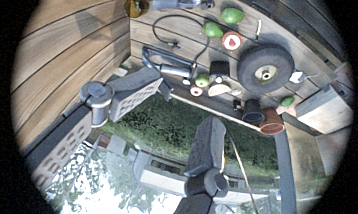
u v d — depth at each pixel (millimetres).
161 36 517
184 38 499
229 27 409
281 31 349
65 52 306
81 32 335
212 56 532
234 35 377
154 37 529
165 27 478
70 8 250
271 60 378
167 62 630
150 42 556
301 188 7553
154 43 556
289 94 548
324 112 562
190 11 403
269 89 478
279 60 365
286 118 967
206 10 384
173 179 3009
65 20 255
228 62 521
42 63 238
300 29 843
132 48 611
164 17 436
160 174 2956
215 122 64
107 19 429
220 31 402
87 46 394
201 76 584
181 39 506
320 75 400
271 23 343
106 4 378
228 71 474
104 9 383
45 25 207
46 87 276
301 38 800
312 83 446
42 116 283
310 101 624
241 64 451
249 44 434
